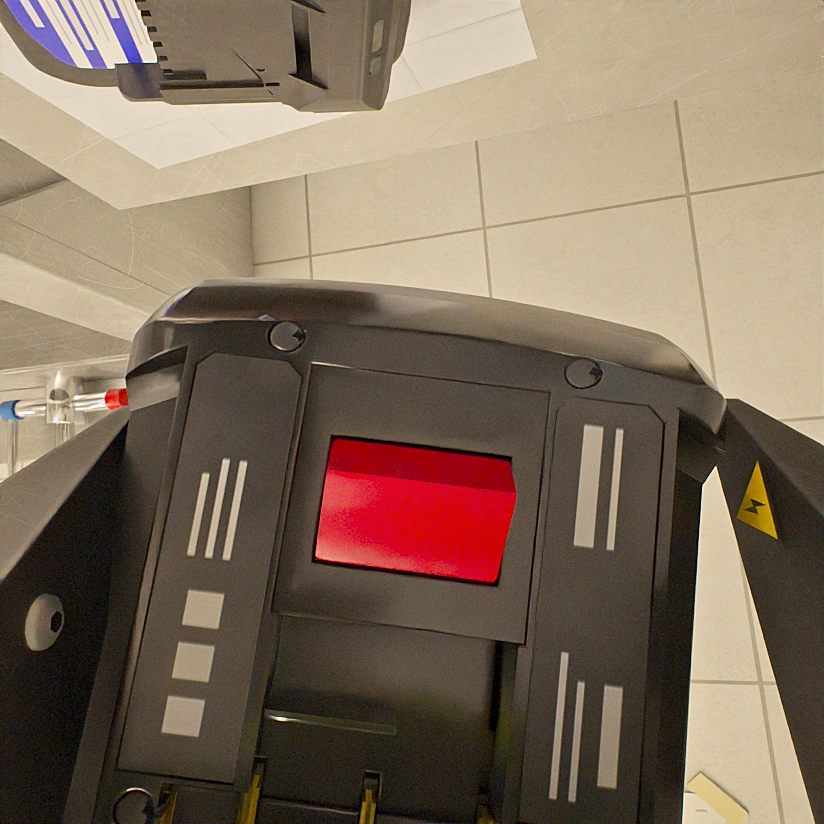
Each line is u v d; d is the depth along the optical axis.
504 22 0.247
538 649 0.077
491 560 0.078
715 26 0.256
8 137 0.304
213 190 0.364
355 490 0.075
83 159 0.326
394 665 0.084
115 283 0.547
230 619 0.078
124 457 0.091
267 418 0.082
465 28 0.249
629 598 0.078
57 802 0.076
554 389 0.082
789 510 0.075
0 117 0.289
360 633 0.085
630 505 0.080
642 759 0.076
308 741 0.083
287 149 0.326
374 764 0.082
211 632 0.077
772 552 0.078
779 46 0.271
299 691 0.084
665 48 0.267
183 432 0.082
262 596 0.078
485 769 0.082
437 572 0.079
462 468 0.078
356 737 0.083
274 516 0.080
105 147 0.316
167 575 0.079
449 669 0.084
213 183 0.356
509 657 0.080
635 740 0.076
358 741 0.083
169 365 0.088
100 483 0.086
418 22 0.244
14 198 0.488
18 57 0.252
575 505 0.080
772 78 0.292
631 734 0.076
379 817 0.081
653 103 0.305
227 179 0.352
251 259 0.826
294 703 0.081
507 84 0.284
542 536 0.079
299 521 0.080
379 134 0.317
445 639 0.085
